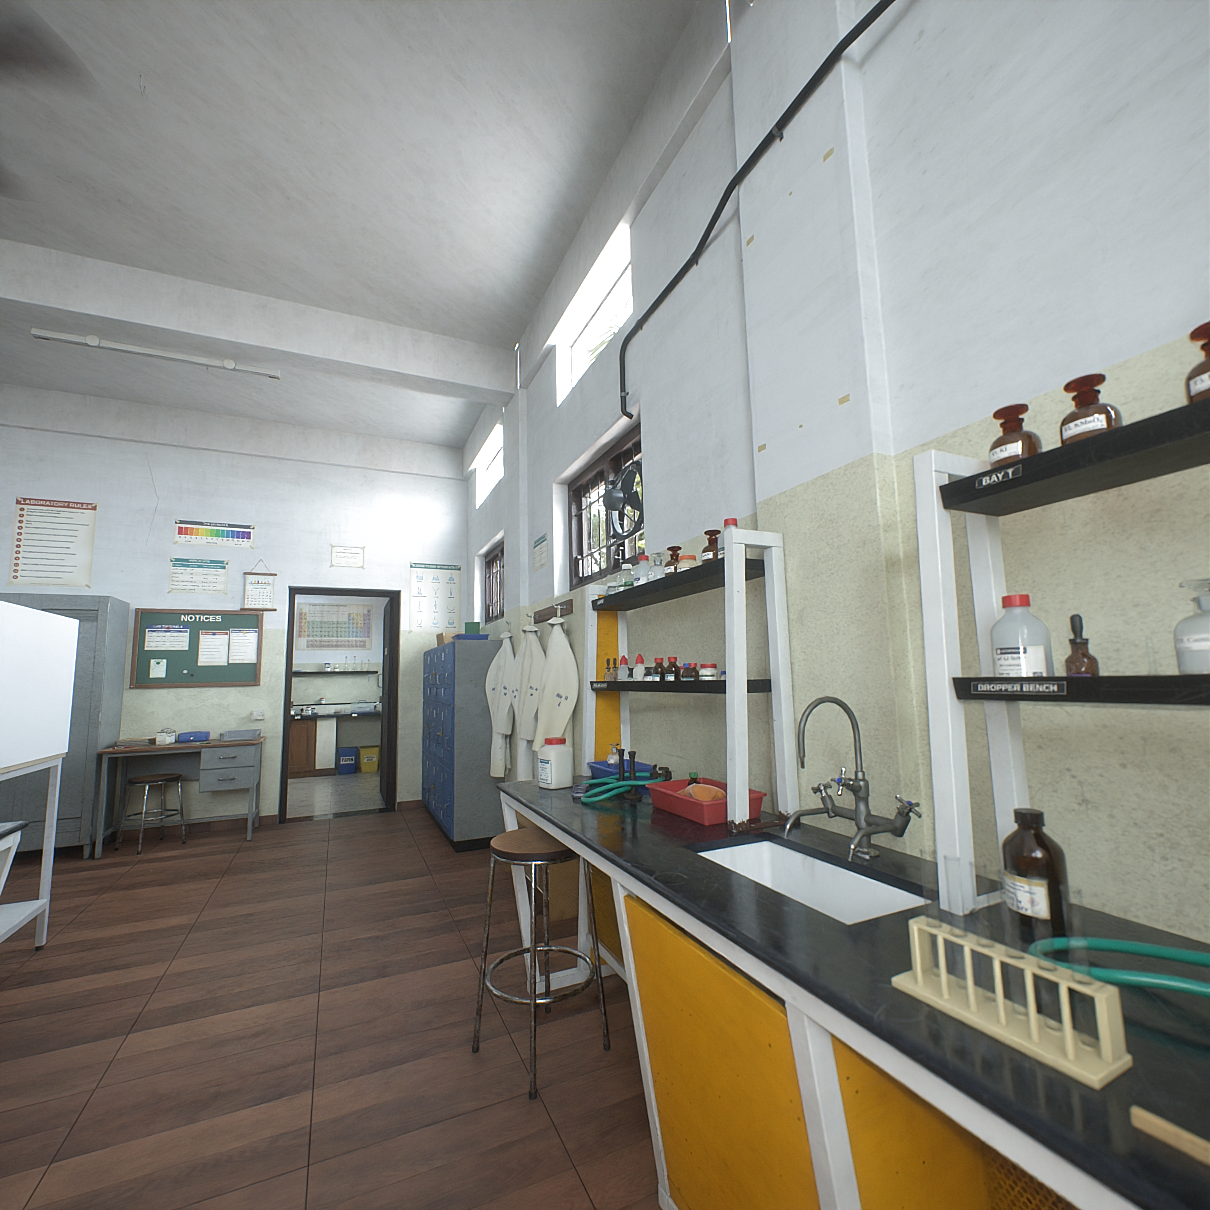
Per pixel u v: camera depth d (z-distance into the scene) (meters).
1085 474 0.846
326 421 5.338
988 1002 0.654
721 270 2.017
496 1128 1.548
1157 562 0.916
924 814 1.263
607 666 2.319
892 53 1.397
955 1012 0.643
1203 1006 0.655
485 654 4.283
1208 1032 0.609
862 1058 0.805
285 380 4.603
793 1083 0.809
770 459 1.665
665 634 2.292
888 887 1.106
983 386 1.174
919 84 1.328
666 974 1.126
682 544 2.197
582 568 3.510
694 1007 1.041
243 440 5.190
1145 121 0.946
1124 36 0.975
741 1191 0.971
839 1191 0.755
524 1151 1.470
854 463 1.390
